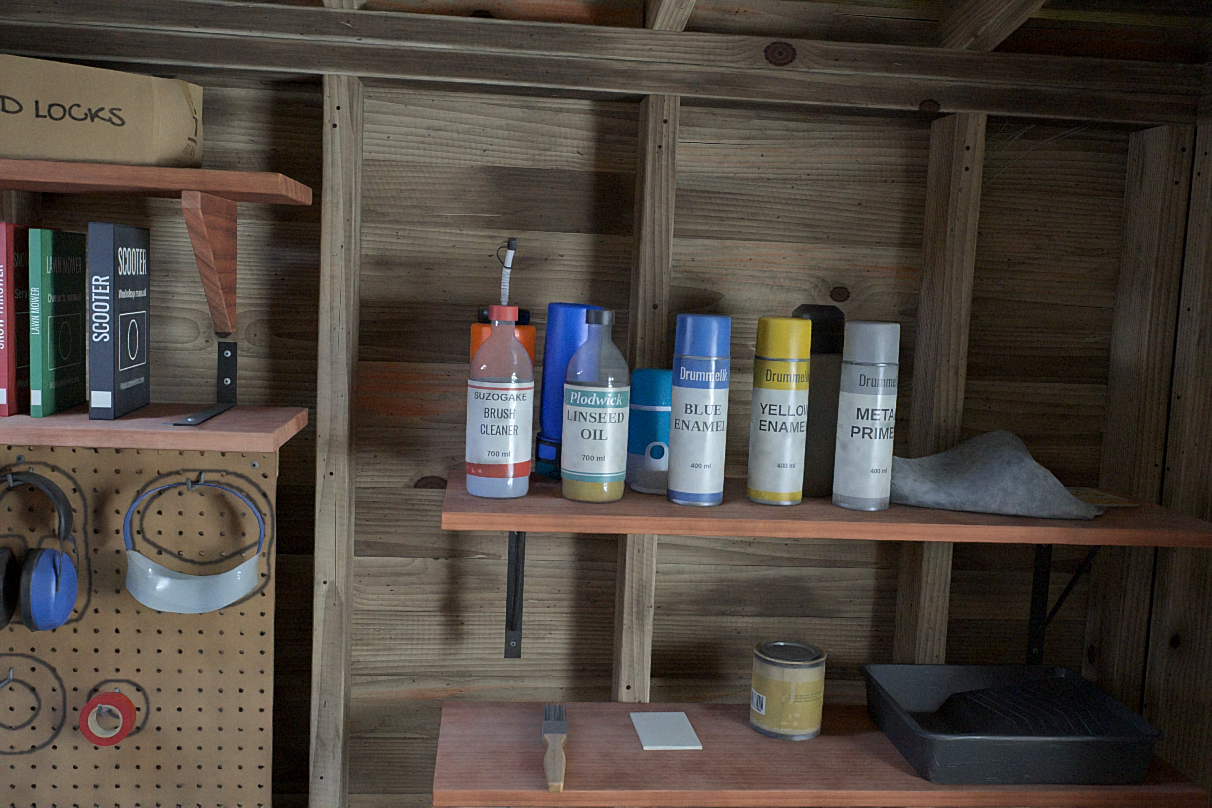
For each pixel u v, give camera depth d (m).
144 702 1.478
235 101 1.520
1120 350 1.640
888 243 1.627
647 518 1.262
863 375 1.336
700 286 1.607
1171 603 1.577
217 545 1.464
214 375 1.557
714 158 1.590
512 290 1.585
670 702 1.670
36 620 1.379
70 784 1.480
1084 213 1.645
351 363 1.487
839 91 1.500
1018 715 1.481
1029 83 1.523
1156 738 1.352
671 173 1.492
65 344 1.342
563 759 1.339
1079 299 1.661
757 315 1.616
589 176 1.573
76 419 1.276
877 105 1.507
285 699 1.617
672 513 1.285
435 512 1.607
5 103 1.213
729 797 1.307
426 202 1.559
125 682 1.472
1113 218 1.650
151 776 1.489
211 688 1.484
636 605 1.552
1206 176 1.524
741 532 1.274
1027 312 1.657
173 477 1.449
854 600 1.680
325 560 1.505
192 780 1.495
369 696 1.627
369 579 1.609
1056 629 1.712
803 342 1.347
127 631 1.465
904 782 1.350
